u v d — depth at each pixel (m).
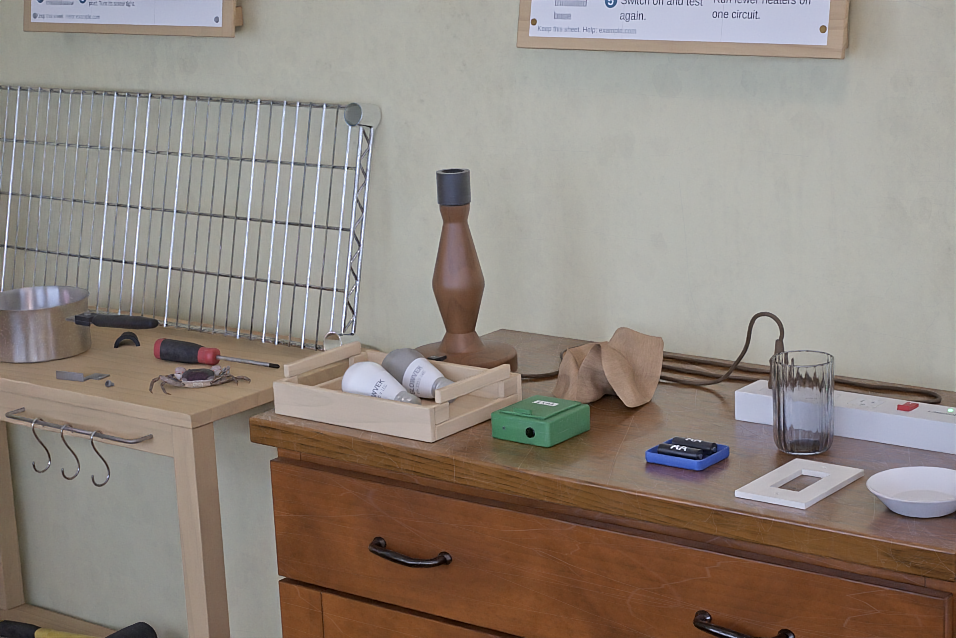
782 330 2.262
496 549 2.214
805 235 2.448
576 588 2.155
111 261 3.100
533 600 2.196
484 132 2.720
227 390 2.709
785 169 2.446
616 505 2.081
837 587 1.952
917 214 2.350
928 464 2.101
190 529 2.655
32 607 3.514
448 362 2.507
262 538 3.160
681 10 2.413
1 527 3.472
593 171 2.623
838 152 2.397
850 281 2.423
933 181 2.328
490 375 2.330
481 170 2.737
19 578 3.516
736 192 2.496
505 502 2.221
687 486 2.068
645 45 2.446
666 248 2.577
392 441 2.271
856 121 2.373
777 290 2.489
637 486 2.076
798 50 2.318
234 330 3.044
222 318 3.112
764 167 2.464
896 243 2.374
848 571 1.967
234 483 3.174
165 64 3.073
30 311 2.880
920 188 2.340
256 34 2.943
